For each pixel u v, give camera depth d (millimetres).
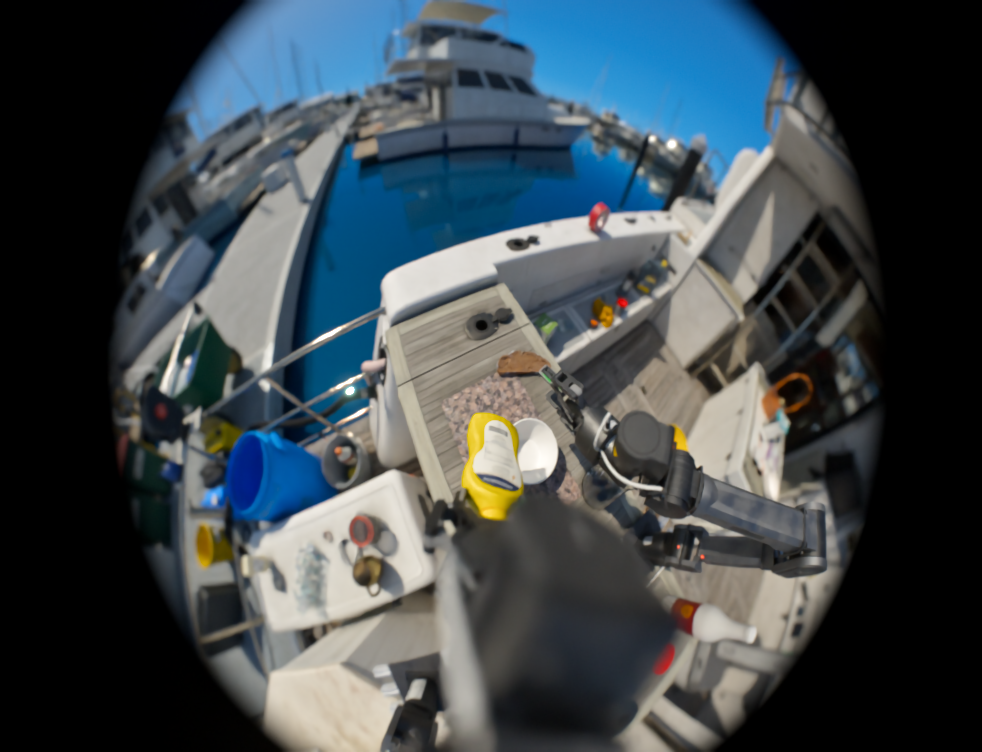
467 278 759
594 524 75
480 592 62
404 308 672
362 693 190
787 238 694
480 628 51
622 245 1236
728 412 1097
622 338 1899
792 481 752
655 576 353
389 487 714
